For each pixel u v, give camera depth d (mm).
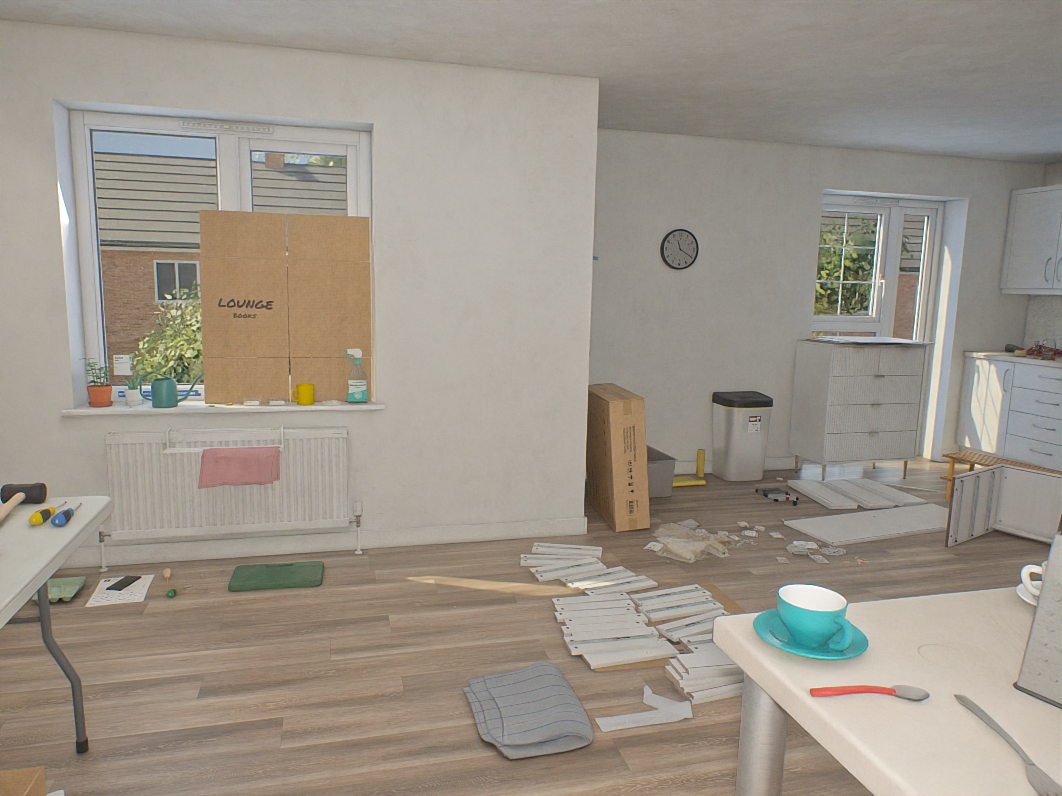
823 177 5416
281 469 3565
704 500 4821
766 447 5350
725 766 2142
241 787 2006
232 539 3632
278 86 3392
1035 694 844
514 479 3971
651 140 5046
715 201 5231
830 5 2729
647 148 5047
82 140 3402
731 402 5205
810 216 5438
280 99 3403
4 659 2640
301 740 2217
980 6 2705
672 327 5295
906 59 3340
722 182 5223
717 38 3118
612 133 4970
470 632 2926
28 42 3126
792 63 3438
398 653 2748
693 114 4494
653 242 5161
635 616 3057
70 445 3401
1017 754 740
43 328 3302
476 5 2810
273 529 3594
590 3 2764
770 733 988
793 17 2858
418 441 3808
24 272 3250
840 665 908
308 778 2049
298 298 3682
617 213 5063
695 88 3907
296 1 2812
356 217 3728
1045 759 733
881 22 2889
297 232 3662
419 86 3547
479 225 3719
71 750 2145
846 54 3289
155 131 3480
